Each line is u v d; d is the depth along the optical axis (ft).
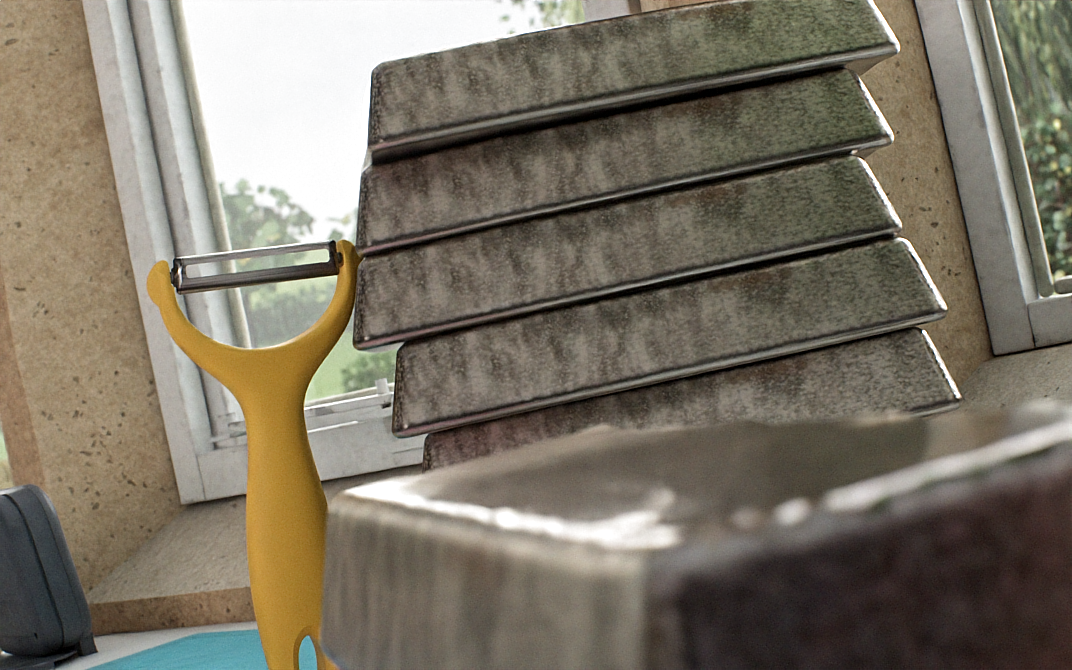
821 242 1.604
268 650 1.688
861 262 1.598
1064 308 2.072
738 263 1.602
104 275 3.055
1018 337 2.114
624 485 0.559
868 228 1.605
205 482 2.999
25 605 2.597
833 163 1.627
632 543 0.407
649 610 0.382
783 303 1.589
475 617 0.536
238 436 2.860
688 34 1.630
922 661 0.383
